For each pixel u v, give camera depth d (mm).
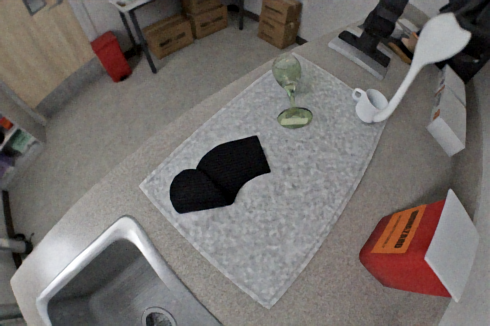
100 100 1532
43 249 242
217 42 1883
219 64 1724
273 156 347
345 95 420
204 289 256
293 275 266
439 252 131
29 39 754
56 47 1040
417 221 196
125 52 1700
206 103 395
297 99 404
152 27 1561
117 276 371
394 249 199
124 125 1419
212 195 297
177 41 1724
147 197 311
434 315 148
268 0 1478
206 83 1615
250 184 325
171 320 349
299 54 480
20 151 1102
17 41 658
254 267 271
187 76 1649
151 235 285
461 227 141
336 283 263
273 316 241
